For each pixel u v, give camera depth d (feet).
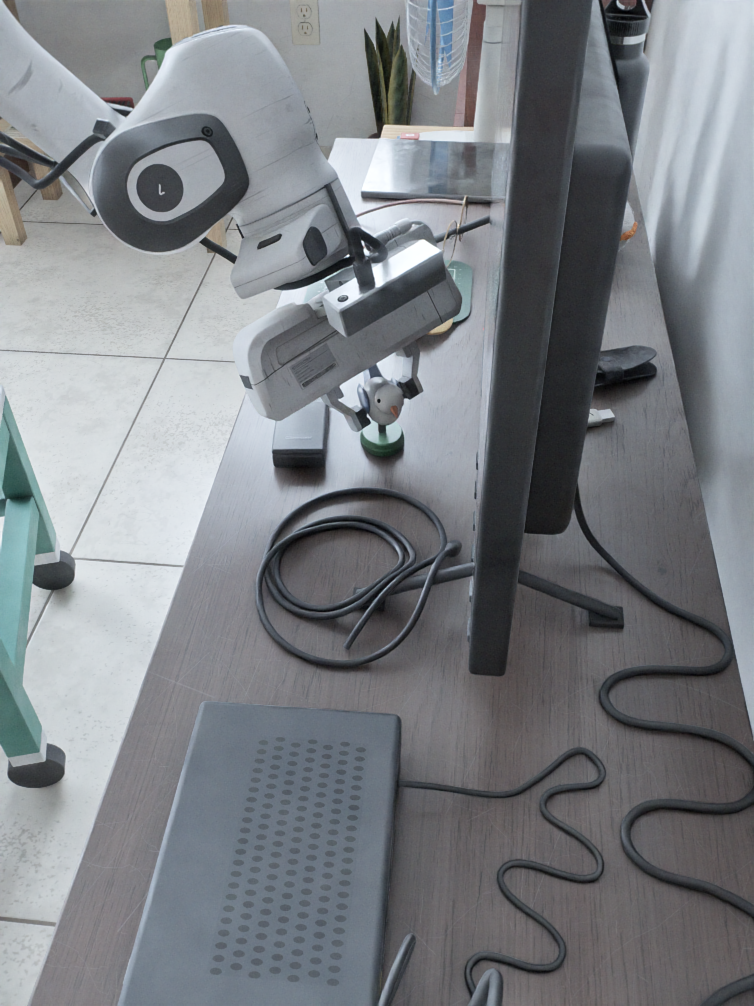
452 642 2.190
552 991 1.627
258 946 1.576
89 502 5.268
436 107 7.786
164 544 5.014
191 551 2.422
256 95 2.182
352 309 2.101
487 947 1.683
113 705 4.266
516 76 1.163
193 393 6.005
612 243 1.584
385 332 2.537
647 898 1.743
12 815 3.877
